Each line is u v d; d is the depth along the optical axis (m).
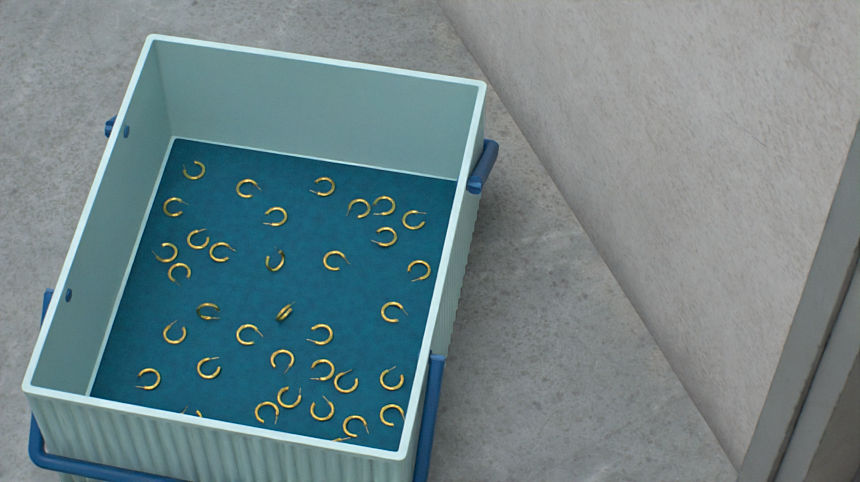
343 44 2.097
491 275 1.911
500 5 1.922
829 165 1.340
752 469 1.698
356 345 1.823
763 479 1.680
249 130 1.945
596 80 1.739
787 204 1.437
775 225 1.474
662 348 1.849
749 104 1.434
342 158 1.956
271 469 1.641
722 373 1.714
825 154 1.340
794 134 1.377
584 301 1.892
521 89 1.964
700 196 1.603
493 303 1.890
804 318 1.459
